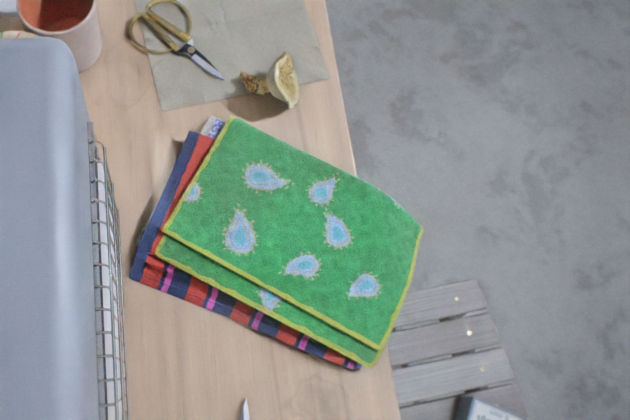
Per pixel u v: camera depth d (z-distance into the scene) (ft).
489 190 4.799
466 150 4.907
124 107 1.871
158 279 1.688
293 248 1.639
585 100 5.023
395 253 1.640
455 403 2.922
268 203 1.679
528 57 5.156
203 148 1.759
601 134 4.927
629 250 4.631
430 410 2.914
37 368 0.766
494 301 4.532
